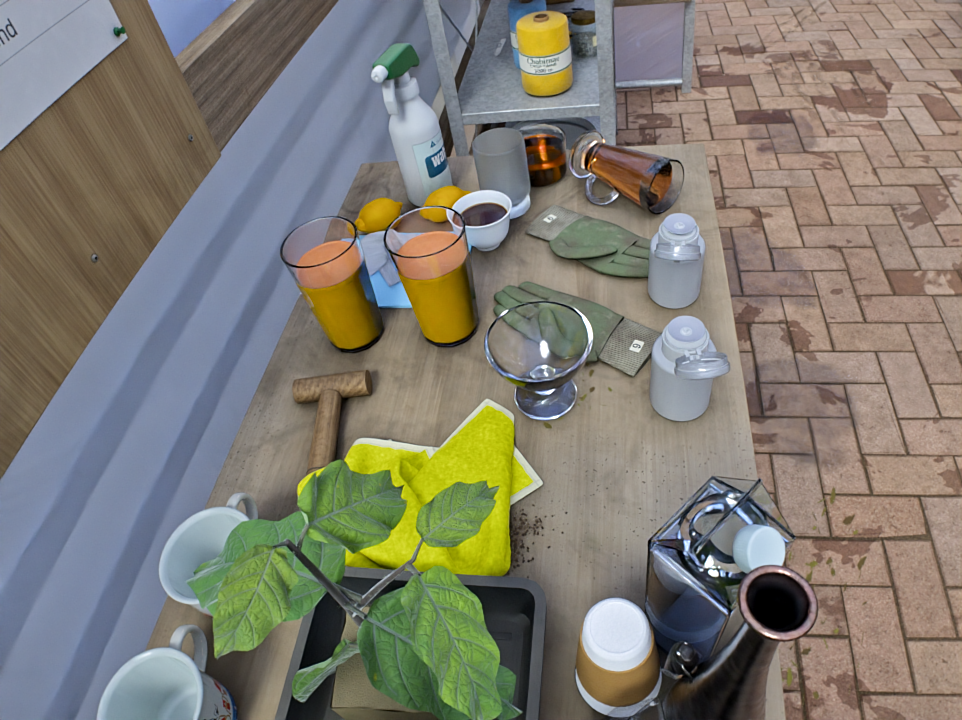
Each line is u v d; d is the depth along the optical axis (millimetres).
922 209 2031
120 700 478
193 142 726
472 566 567
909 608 1251
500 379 719
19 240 501
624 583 546
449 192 895
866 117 2431
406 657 362
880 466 1471
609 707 456
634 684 428
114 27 591
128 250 628
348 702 442
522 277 825
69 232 554
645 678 432
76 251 562
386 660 359
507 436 655
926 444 1487
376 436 694
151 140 656
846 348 1714
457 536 347
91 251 580
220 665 551
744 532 352
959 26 2858
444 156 923
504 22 2009
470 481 615
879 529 1374
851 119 2436
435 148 898
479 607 341
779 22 3099
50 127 527
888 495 1424
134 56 625
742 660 282
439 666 309
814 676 1204
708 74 2829
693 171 920
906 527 1366
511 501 614
